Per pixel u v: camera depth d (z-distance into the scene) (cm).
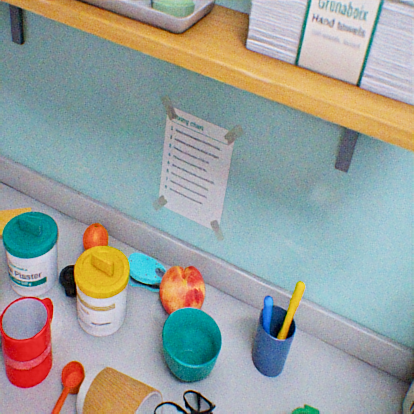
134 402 64.2
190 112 85.2
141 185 96.8
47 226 88.6
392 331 86.3
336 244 83.8
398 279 81.6
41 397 73.8
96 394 66.9
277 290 91.5
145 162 94.0
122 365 80.5
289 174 82.1
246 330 90.8
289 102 54.1
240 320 92.4
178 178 92.0
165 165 92.1
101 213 102.6
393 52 54.0
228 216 91.0
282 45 58.7
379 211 78.1
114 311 82.2
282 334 82.8
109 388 66.9
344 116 52.2
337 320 88.4
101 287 79.1
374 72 55.7
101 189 101.9
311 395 82.2
